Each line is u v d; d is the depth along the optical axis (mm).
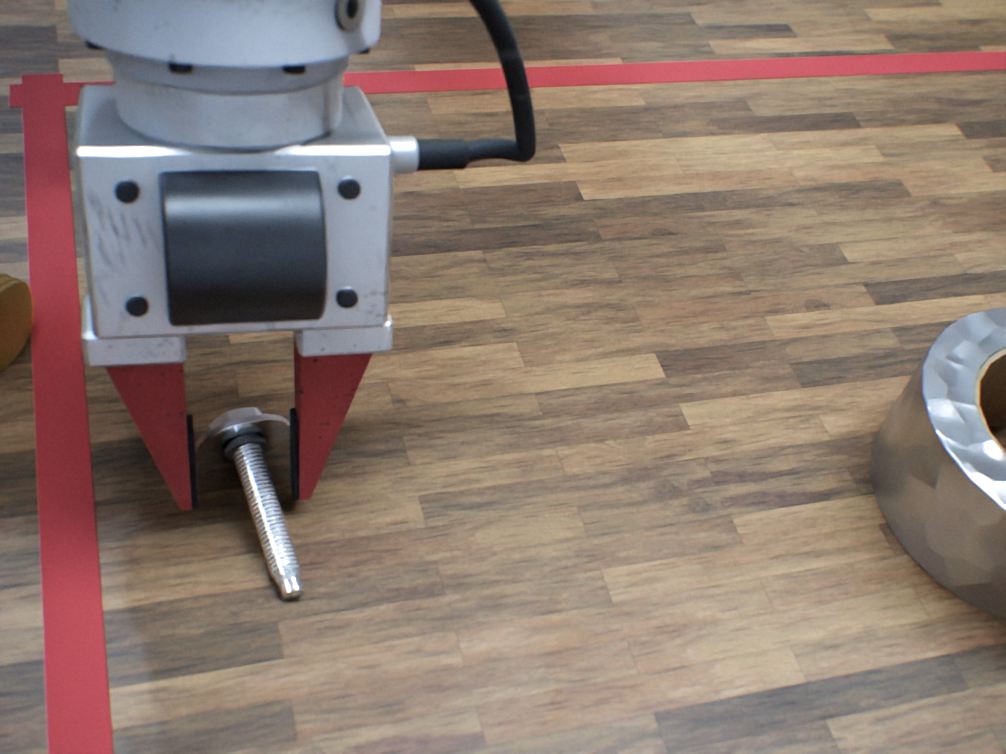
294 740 350
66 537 382
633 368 469
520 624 386
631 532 416
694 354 479
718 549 417
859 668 394
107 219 306
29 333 429
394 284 480
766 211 546
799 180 565
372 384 444
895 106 620
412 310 472
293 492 397
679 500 429
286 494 406
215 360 440
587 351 471
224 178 304
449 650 376
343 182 316
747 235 533
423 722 359
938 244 549
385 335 362
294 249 304
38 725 342
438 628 381
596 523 417
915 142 600
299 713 355
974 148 605
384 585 388
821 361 487
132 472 403
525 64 596
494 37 312
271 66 286
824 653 396
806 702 382
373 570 391
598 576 403
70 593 370
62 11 569
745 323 495
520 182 534
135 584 375
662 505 426
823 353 490
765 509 432
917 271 534
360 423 431
